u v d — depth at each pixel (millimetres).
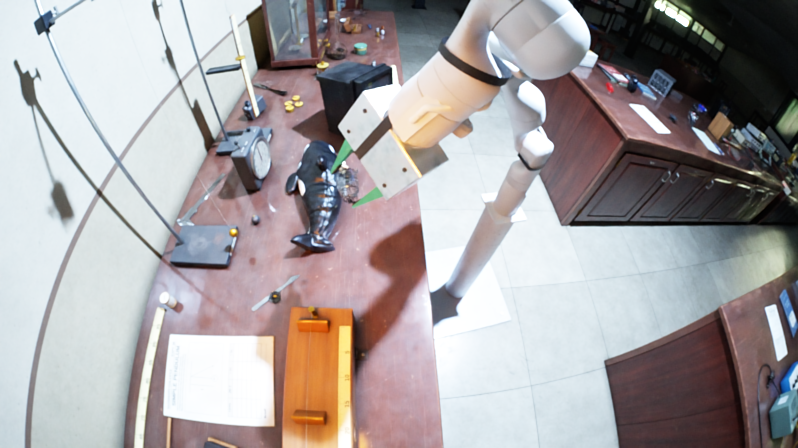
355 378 577
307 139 1031
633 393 1111
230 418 499
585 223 2029
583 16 7133
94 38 353
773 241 2183
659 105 1668
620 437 1102
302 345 525
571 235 1951
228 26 986
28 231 263
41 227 297
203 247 720
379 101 324
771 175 1587
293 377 487
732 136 1819
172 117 741
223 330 618
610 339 1492
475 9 187
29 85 217
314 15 1147
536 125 627
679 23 6305
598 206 1784
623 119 1369
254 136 799
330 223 773
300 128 1068
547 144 755
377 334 651
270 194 870
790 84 2219
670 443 755
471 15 192
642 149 1348
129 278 572
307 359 510
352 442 428
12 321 199
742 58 5540
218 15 884
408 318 678
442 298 1619
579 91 1655
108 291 488
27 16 147
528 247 1868
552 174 2091
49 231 319
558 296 1665
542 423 1221
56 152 325
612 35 6995
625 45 6494
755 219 2379
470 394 1324
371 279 731
